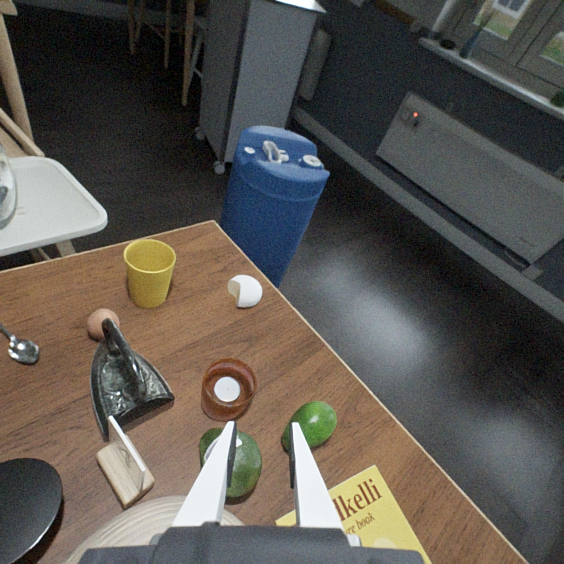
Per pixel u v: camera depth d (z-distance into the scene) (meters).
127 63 2.882
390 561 0.136
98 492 0.452
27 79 2.335
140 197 1.946
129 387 0.484
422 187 2.492
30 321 0.564
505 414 1.689
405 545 0.500
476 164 2.219
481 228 2.322
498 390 1.771
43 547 0.414
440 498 0.566
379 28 2.470
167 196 2.016
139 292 0.596
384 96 2.574
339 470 0.546
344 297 1.891
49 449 0.467
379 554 0.138
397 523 0.513
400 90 2.487
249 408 0.566
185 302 0.662
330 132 2.971
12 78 1.346
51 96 2.299
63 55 2.654
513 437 1.620
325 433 0.525
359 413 0.616
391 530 0.506
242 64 1.882
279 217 1.327
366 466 0.562
